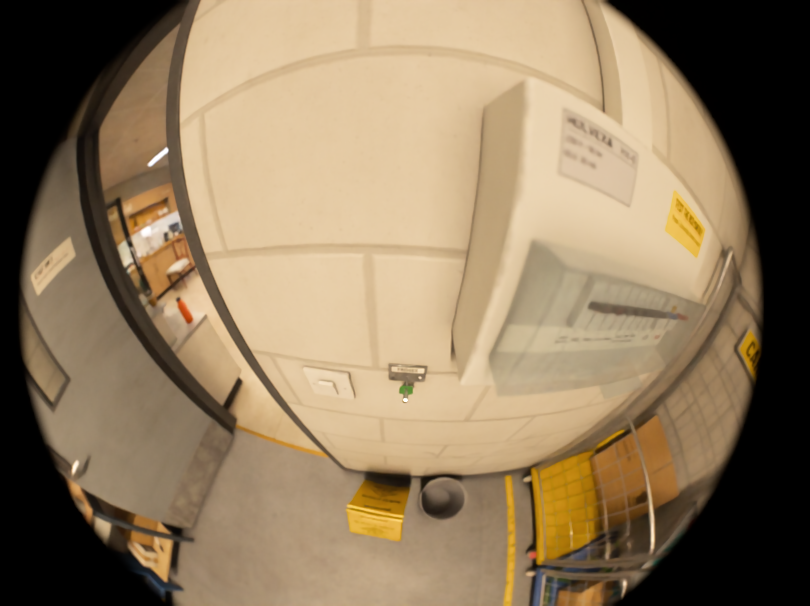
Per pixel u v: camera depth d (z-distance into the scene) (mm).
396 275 230
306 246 218
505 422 447
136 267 1540
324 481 1009
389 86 116
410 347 297
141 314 561
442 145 146
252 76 97
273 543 593
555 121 61
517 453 670
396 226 197
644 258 89
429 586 439
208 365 1161
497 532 678
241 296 273
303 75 106
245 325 312
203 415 895
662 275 89
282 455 1112
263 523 691
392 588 439
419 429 487
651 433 411
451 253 208
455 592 375
